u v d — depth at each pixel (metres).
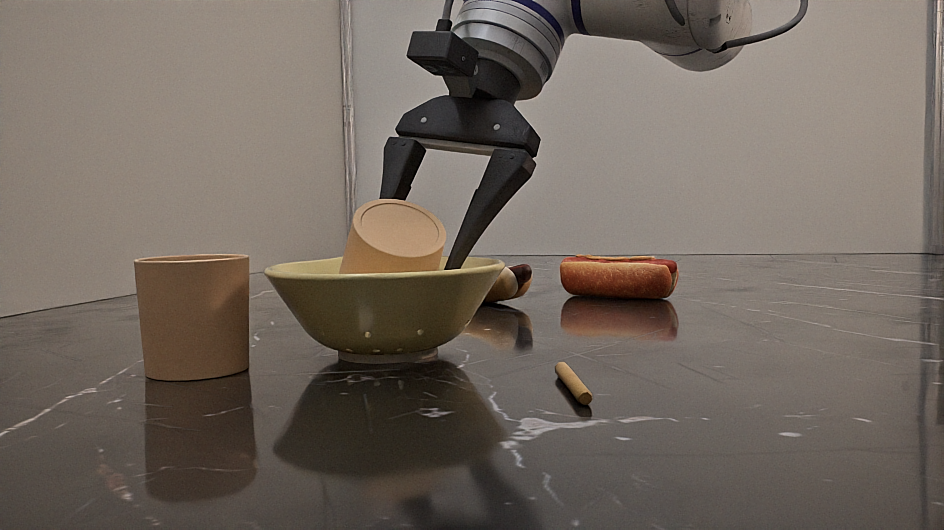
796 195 1.684
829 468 0.344
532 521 0.294
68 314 0.928
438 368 0.575
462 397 0.486
